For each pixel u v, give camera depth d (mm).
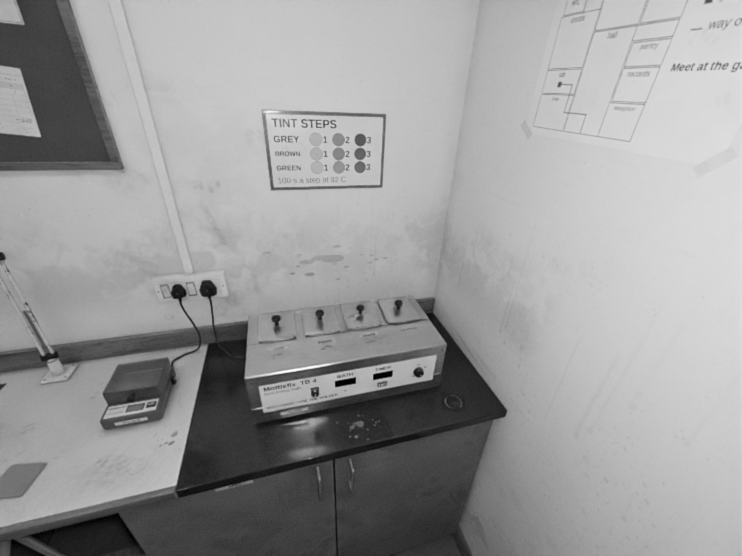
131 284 1028
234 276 1110
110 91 793
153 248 995
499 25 853
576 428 751
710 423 504
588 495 738
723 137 454
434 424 933
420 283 1350
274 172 980
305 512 986
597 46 610
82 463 795
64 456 808
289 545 1055
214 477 780
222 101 865
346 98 943
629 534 652
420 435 918
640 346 593
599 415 689
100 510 712
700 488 526
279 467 812
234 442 859
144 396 909
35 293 964
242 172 961
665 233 536
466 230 1107
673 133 510
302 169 998
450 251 1227
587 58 631
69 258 944
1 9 675
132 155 867
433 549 1411
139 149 865
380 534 1200
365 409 967
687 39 481
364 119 978
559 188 726
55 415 906
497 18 857
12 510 702
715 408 496
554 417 812
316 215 1087
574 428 756
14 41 702
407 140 1051
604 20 593
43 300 979
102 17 729
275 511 939
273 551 1045
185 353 1130
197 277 1044
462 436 1026
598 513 718
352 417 941
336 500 1002
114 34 748
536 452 889
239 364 1104
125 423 870
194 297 1073
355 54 897
